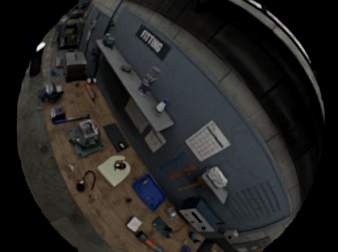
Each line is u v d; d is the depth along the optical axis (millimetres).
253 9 321
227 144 633
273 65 398
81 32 1551
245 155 583
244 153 585
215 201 782
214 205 797
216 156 693
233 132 596
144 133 1036
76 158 822
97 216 668
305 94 322
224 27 470
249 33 410
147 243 690
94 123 1098
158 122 726
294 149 417
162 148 953
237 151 607
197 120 706
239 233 709
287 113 416
